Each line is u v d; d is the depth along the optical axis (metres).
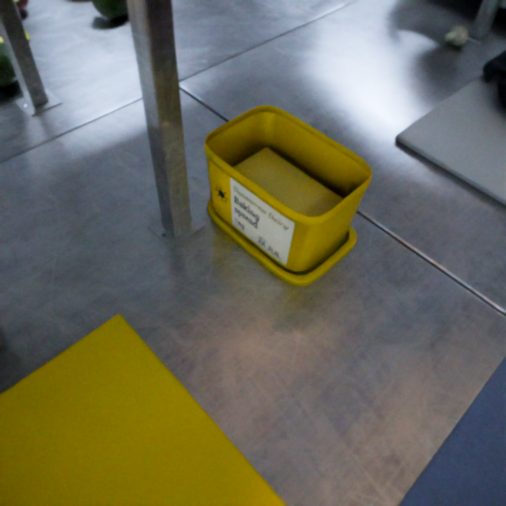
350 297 0.578
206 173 0.706
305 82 0.878
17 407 0.450
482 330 0.557
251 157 0.631
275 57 0.929
